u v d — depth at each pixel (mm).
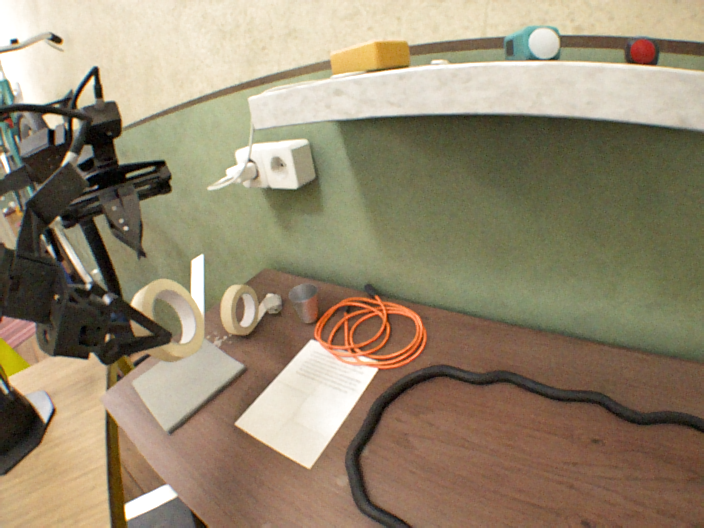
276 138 564
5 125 961
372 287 598
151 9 556
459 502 274
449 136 410
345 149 503
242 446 361
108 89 809
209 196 765
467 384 400
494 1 296
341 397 413
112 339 226
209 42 527
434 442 339
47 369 584
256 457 346
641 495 225
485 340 461
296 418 391
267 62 491
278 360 487
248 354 506
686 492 209
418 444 340
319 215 603
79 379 552
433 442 339
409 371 436
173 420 392
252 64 507
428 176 455
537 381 381
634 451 266
